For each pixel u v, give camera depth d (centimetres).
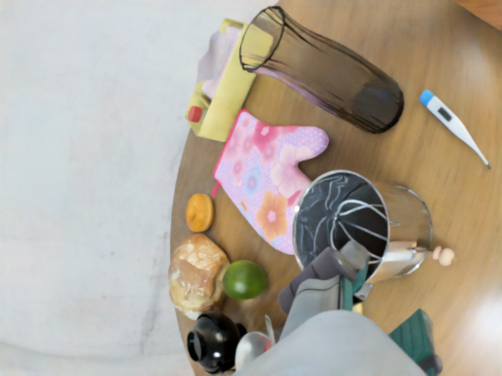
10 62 54.9
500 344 15.6
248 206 53.3
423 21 29.6
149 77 78.6
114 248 90.5
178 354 121.9
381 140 35.3
